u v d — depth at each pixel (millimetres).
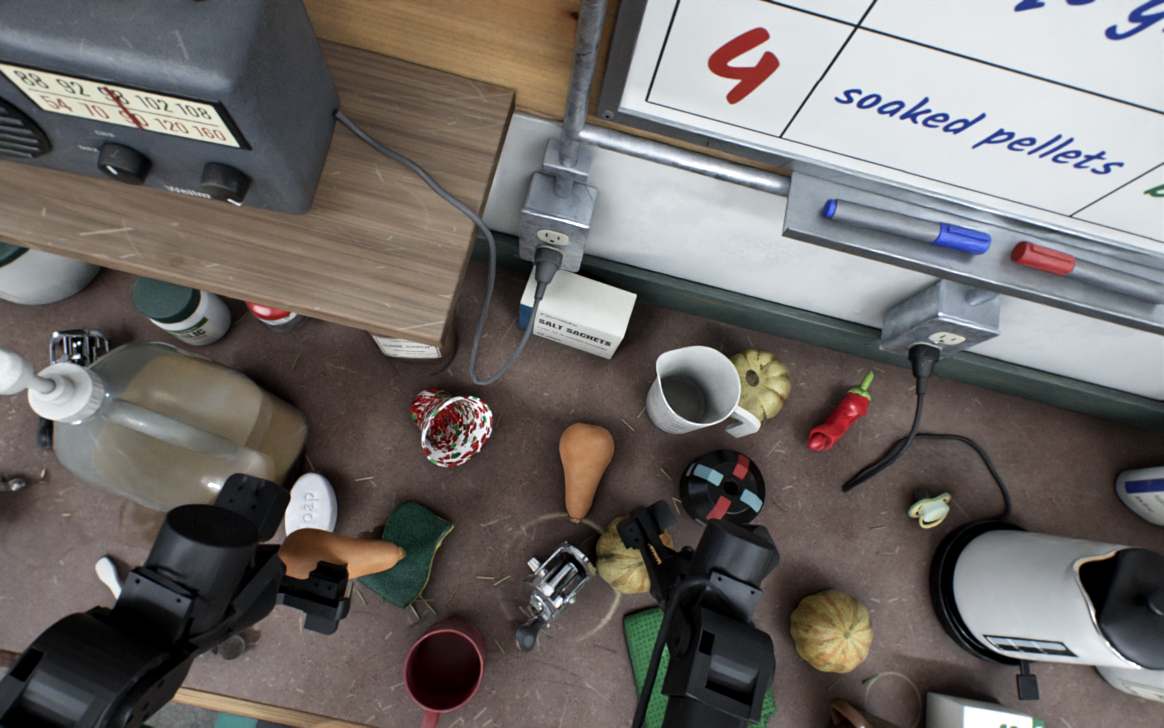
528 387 850
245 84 362
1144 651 633
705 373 828
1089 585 796
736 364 810
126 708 384
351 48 544
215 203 498
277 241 497
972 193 537
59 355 791
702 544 574
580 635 784
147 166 433
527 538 804
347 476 797
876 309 796
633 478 838
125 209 489
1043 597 698
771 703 779
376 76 541
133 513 758
